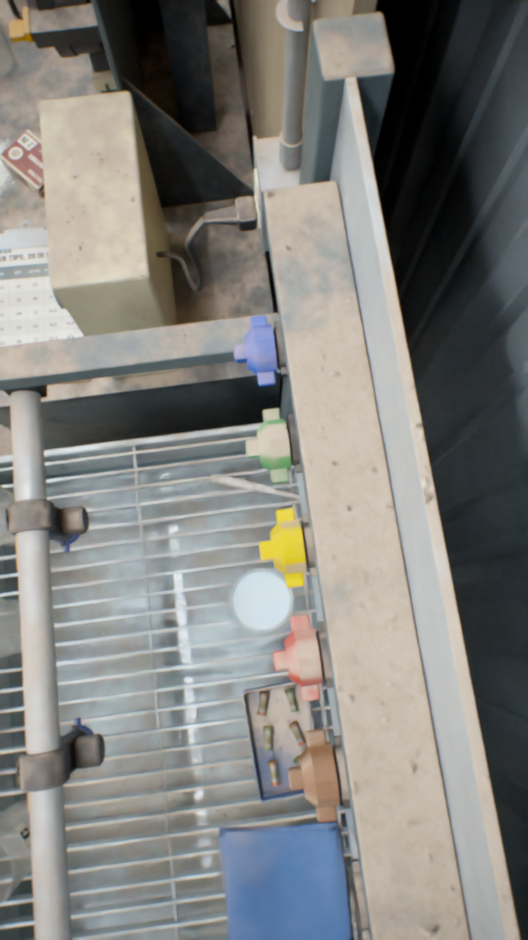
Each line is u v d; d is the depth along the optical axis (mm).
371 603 323
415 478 288
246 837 916
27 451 680
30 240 1164
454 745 279
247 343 451
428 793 304
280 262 363
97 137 839
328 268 363
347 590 324
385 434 337
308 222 369
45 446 1409
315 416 344
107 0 849
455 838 298
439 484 1031
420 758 307
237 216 660
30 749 618
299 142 566
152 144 1025
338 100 341
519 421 703
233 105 1234
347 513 332
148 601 1000
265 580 967
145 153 943
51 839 600
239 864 909
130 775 941
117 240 806
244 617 955
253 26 927
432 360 988
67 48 913
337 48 329
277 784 923
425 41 847
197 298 1148
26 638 639
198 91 1122
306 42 466
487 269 736
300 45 465
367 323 346
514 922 243
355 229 346
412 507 300
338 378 348
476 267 768
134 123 849
